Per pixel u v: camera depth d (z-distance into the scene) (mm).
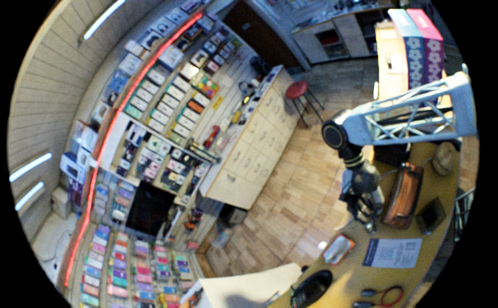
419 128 244
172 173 1530
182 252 1884
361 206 303
